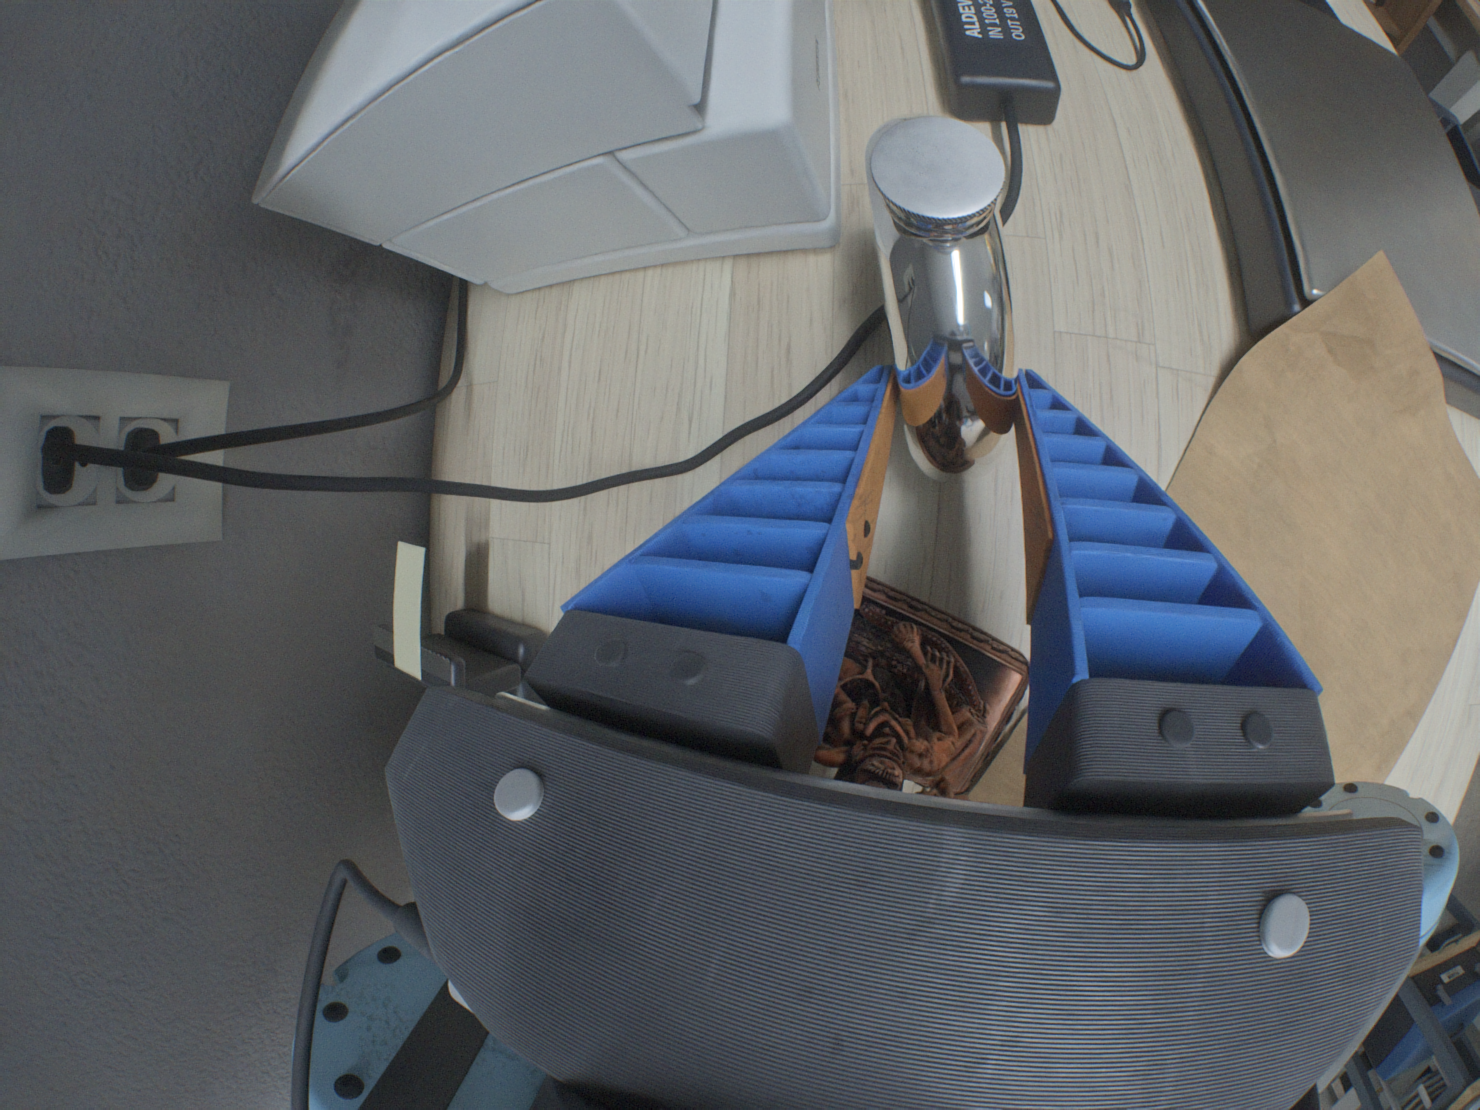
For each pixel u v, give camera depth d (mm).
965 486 176
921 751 117
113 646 117
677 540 89
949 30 128
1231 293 125
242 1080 108
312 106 92
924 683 137
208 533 158
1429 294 51
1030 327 161
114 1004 64
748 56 106
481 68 80
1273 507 127
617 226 170
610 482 203
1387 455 96
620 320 221
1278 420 122
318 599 221
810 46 122
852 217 180
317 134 88
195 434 147
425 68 75
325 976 192
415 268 246
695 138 117
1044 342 159
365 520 246
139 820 116
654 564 80
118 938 84
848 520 80
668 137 118
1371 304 67
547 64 82
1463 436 67
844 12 165
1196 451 139
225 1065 104
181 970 109
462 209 148
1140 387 147
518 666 223
